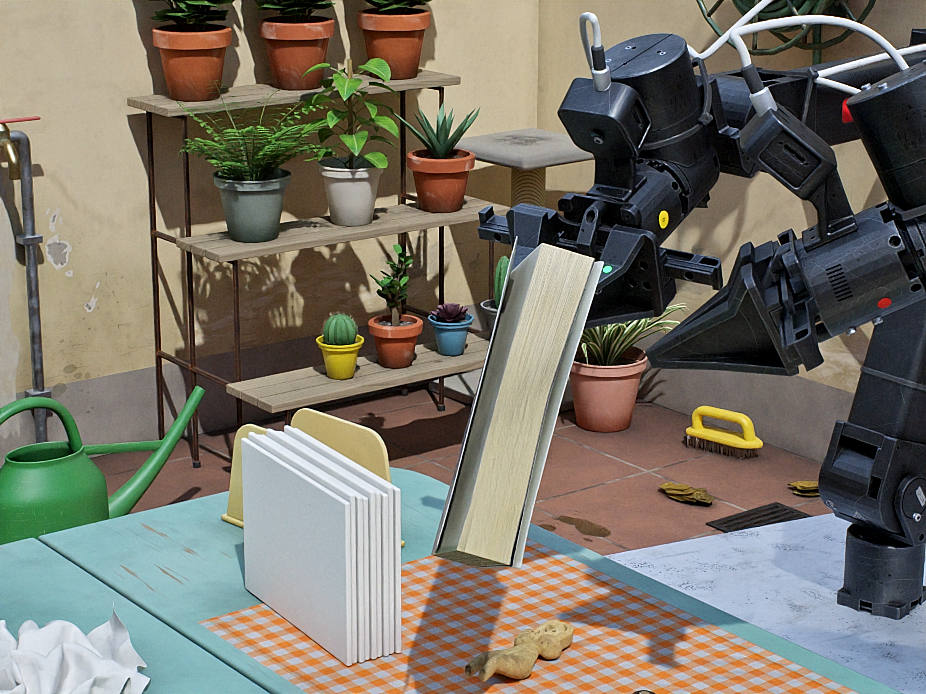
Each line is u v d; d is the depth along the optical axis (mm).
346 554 1265
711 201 4008
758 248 1126
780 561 1658
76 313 3807
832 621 1542
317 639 1318
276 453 1341
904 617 1550
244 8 3884
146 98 3733
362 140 3704
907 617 1550
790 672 1283
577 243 1252
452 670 1283
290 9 3769
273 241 3666
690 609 1382
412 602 1387
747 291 1089
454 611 1372
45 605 1380
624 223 1256
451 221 3874
